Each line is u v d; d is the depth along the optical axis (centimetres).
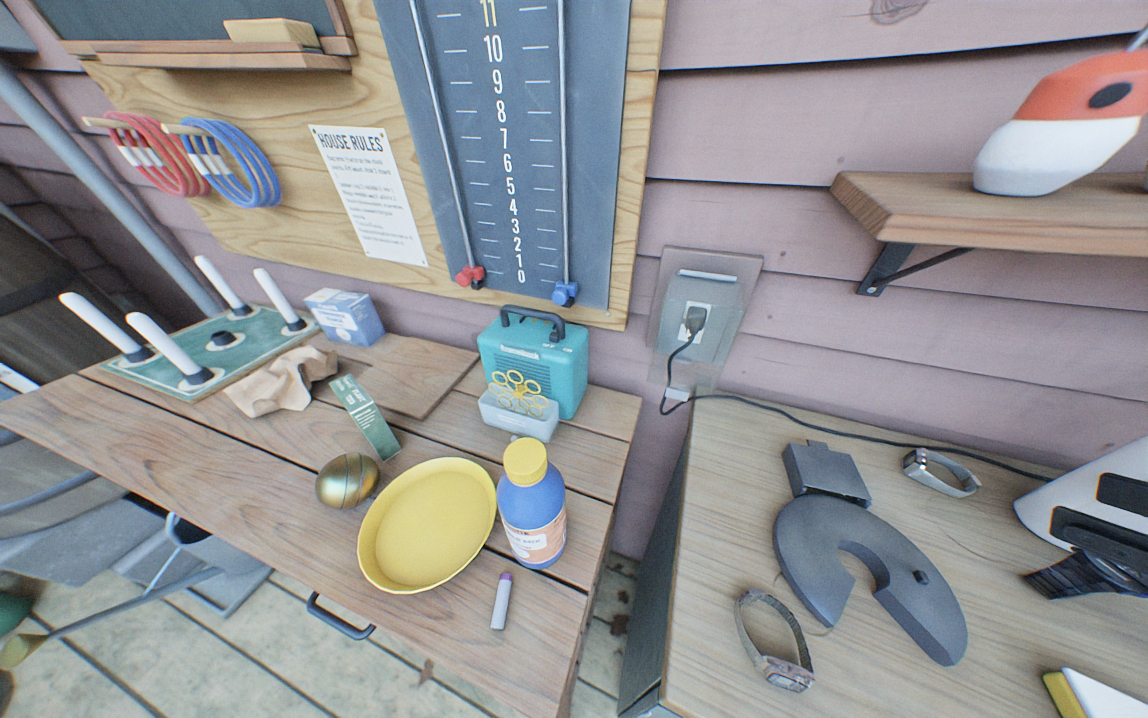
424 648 34.0
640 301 53.0
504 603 35.6
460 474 48.8
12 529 85.9
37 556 89.0
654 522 94.9
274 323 80.1
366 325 71.8
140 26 50.8
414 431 55.6
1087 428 42.0
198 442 54.7
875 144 33.2
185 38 49.2
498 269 53.9
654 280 50.5
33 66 71.5
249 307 83.5
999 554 36.7
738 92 34.8
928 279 37.8
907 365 45.2
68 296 60.7
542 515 30.9
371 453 52.3
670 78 36.2
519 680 32.0
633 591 108.5
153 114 62.2
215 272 76.7
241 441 56.5
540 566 38.3
